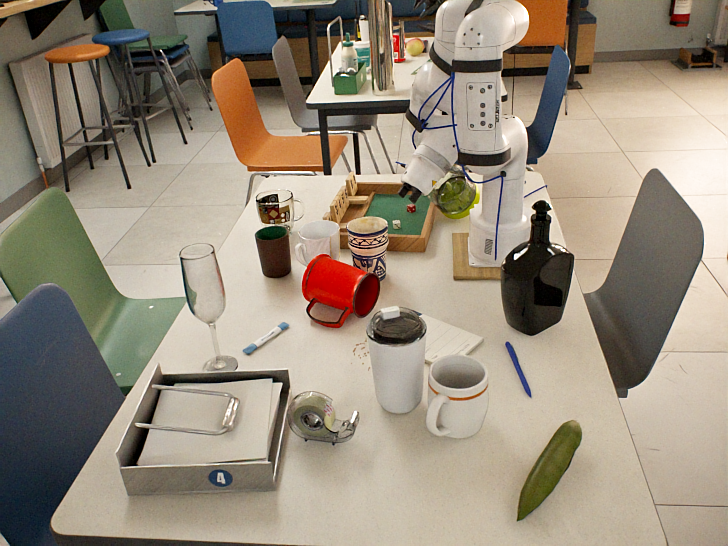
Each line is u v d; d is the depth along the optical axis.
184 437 0.911
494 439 0.926
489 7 1.089
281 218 1.483
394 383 0.941
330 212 1.539
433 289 1.284
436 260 1.384
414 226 1.511
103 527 0.835
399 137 4.438
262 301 1.284
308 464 0.907
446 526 0.805
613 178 3.612
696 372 2.170
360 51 2.933
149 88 5.239
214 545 0.808
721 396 2.064
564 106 4.823
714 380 2.131
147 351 1.686
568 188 3.531
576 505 0.820
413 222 1.530
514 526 0.799
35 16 3.845
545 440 0.919
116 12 4.778
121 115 4.863
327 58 5.678
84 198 3.827
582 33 5.406
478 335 1.144
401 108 2.538
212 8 4.997
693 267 1.295
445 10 1.179
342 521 0.820
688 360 2.226
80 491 0.889
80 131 4.044
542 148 2.713
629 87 5.154
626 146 4.029
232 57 4.997
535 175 1.755
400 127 4.625
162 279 2.933
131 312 1.845
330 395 1.029
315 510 0.838
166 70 4.815
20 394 1.151
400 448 0.922
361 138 4.468
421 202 1.625
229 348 1.155
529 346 1.108
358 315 1.191
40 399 1.195
